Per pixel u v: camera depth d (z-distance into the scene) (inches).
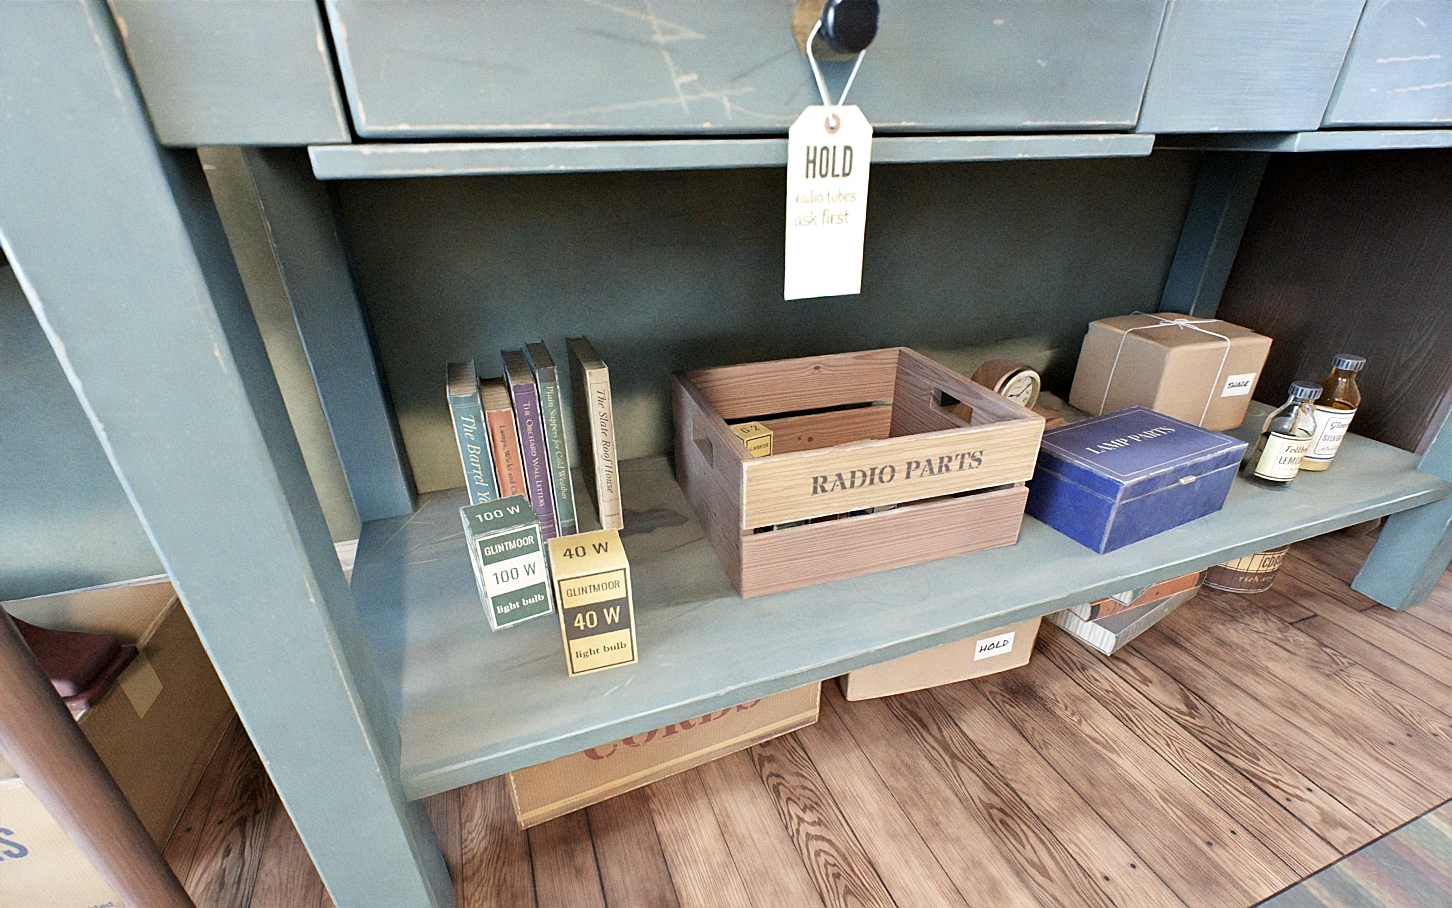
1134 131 19.38
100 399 13.12
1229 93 19.82
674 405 36.10
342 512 38.01
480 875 27.33
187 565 15.09
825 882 26.97
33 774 17.44
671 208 36.87
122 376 13.08
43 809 23.16
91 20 10.80
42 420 31.19
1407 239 42.70
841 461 27.18
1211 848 28.11
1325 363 48.05
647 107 14.48
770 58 14.90
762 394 37.59
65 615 30.04
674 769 31.25
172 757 29.58
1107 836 28.62
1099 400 46.12
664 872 27.38
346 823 19.98
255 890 26.86
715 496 30.65
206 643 16.05
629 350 39.67
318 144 12.87
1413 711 34.57
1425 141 23.73
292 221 28.26
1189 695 35.66
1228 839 28.46
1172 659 38.07
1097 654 38.47
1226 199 46.44
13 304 28.99
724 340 41.54
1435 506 38.89
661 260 37.95
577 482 38.79
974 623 27.84
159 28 11.39
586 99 14.01
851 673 34.48
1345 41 20.47
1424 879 26.71
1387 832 28.64
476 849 28.32
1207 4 18.23
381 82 12.70
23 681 16.64
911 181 41.16
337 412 32.26
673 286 38.87
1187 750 32.52
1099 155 19.20
